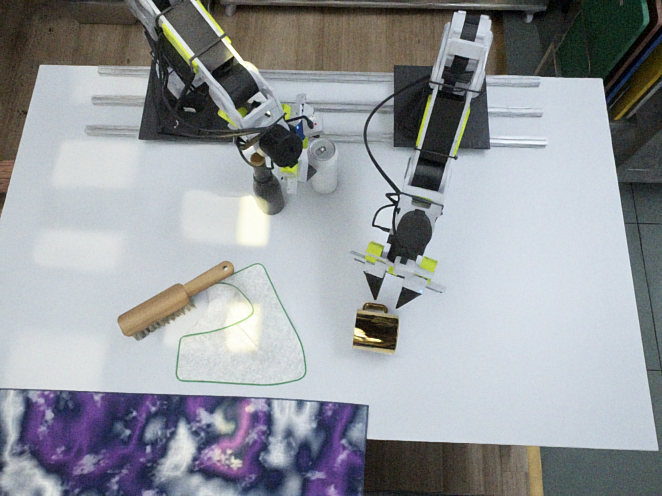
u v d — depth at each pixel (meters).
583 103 1.296
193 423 1.063
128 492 0.975
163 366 1.102
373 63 2.313
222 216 1.210
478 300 1.140
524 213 1.204
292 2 2.305
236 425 1.060
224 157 1.259
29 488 0.979
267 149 0.882
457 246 1.180
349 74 1.309
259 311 1.135
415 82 0.929
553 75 2.283
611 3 1.436
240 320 1.119
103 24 2.396
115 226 1.205
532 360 1.098
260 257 1.177
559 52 1.783
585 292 1.143
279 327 1.124
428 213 0.939
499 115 1.283
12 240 1.196
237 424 1.061
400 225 0.904
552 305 1.135
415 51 2.331
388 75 1.307
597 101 1.298
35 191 1.235
